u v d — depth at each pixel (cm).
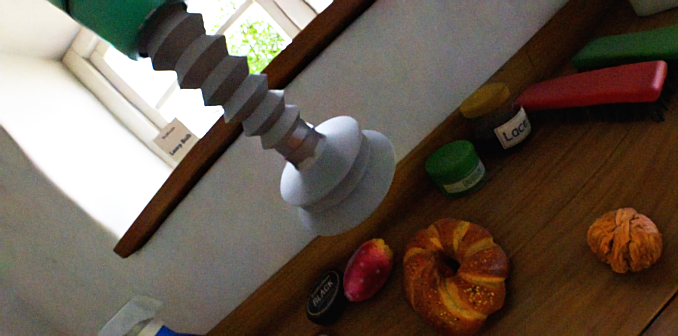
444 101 29.7
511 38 28.0
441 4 25.8
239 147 28.3
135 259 31.1
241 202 30.5
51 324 32.8
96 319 33.7
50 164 27.1
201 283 33.7
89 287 31.6
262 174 29.7
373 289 21.9
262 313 34.5
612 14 24.2
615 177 13.0
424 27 26.5
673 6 15.3
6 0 23.4
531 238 15.6
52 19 31.8
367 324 21.3
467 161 22.5
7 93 25.0
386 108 29.1
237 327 34.8
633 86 12.4
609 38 17.6
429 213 27.4
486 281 13.9
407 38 26.7
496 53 28.5
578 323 9.8
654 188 10.2
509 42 28.2
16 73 28.1
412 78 28.3
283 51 23.4
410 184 30.7
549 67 27.9
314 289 29.5
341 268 32.9
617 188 12.5
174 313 35.0
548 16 27.5
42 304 31.5
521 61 27.2
